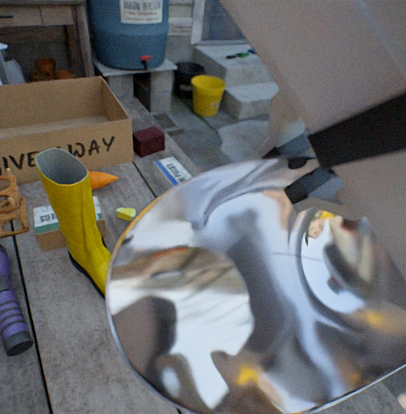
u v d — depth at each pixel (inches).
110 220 24.24
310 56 3.49
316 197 5.16
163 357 4.91
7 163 23.89
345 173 3.95
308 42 3.42
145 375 4.56
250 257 7.12
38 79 78.85
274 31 3.72
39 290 19.23
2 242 21.45
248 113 105.42
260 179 5.63
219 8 112.79
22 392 15.13
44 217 21.06
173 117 97.64
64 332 17.57
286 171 5.74
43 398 15.08
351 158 3.56
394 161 3.29
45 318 18.00
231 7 4.12
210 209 5.54
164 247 5.23
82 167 15.87
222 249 6.38
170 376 4.74
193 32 111.14
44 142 24.26
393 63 2.80
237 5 3.99
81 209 15.98
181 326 5.41
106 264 19.00
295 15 3.38
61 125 32.97
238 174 4.96
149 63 85.84
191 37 112.22
